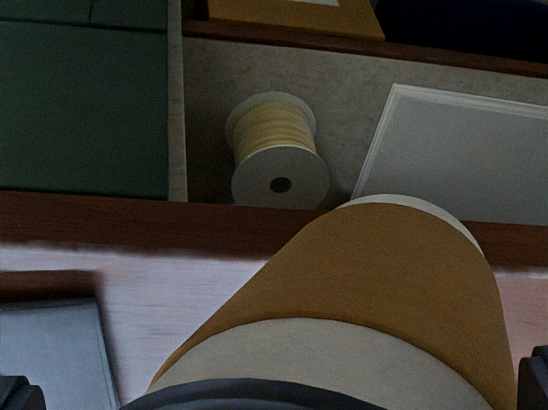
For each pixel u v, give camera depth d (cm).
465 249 15.0
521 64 62.4
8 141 38.6
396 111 60.4
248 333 10.8
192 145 63.2
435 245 14.2
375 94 61.8
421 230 14.7
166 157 40.0
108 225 33.3
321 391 8.8
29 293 33.4
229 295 34.8
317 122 63.0
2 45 45.2
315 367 9.5
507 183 66.7
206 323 12.0
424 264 13.1
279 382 8.9
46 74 43.7
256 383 8.9
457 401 9.9
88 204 34.1
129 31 48.9
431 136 62.4
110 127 41.0
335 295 11.3
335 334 10.4
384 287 11.7
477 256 15.3
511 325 38.7
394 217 15.1
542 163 65.6
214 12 67.9
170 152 43.6
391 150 62.9
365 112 62.9
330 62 59.4
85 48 46.5
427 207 16.7
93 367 35.0
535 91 63.2
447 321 11.5
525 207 68.9
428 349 10.5
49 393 35.7
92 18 49.4
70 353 34.0
